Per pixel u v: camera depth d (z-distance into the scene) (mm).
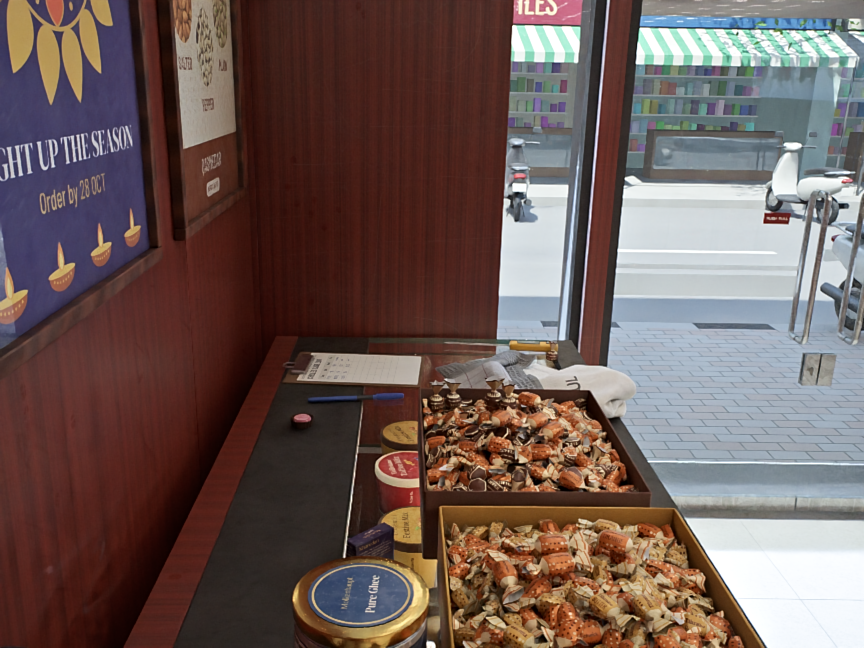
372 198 1620
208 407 1290
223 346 1393
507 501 898
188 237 1093
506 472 951
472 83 1562
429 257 1659
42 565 699
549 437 971
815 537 3476
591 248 3213
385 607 614
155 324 1005
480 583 756
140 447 954
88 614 805
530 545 734
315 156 1593
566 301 3477
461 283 1677
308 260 1653
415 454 1490
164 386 1047
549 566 700
